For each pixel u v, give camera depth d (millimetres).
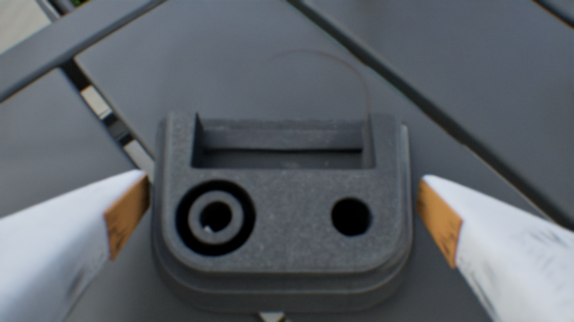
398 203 120
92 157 156
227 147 141
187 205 126
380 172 124
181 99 169
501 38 189
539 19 196
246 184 122
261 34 186
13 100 168
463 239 102
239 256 112
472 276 96
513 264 81
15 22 501
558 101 173
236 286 116
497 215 103
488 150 162
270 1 196
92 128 162
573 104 172
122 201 113
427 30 190
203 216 128
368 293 118
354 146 142
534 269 77
